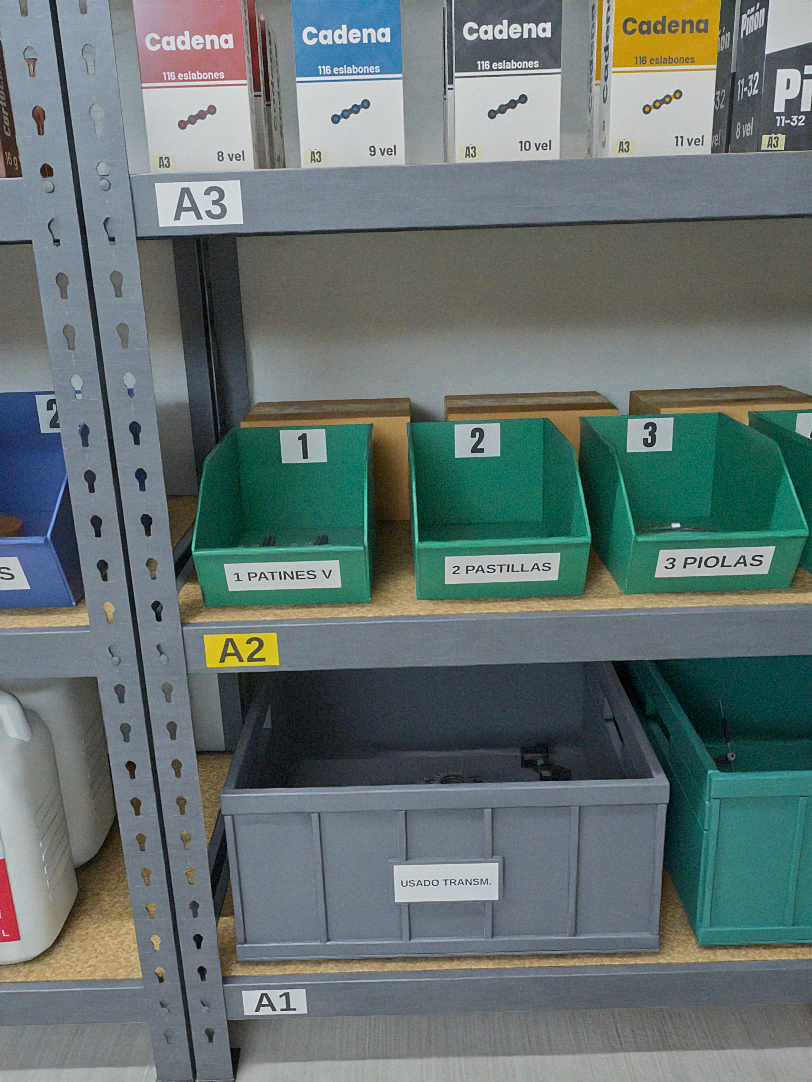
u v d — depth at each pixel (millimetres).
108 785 1133
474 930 921
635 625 793
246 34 686
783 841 895
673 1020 1000
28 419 1104
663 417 996
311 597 827
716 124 796
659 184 683
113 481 749
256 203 686
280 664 803
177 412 1199
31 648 797
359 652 800
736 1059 951
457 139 695
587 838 887
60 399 727
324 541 955
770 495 861
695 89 689
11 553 798
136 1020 924
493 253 1140
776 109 694
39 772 928
